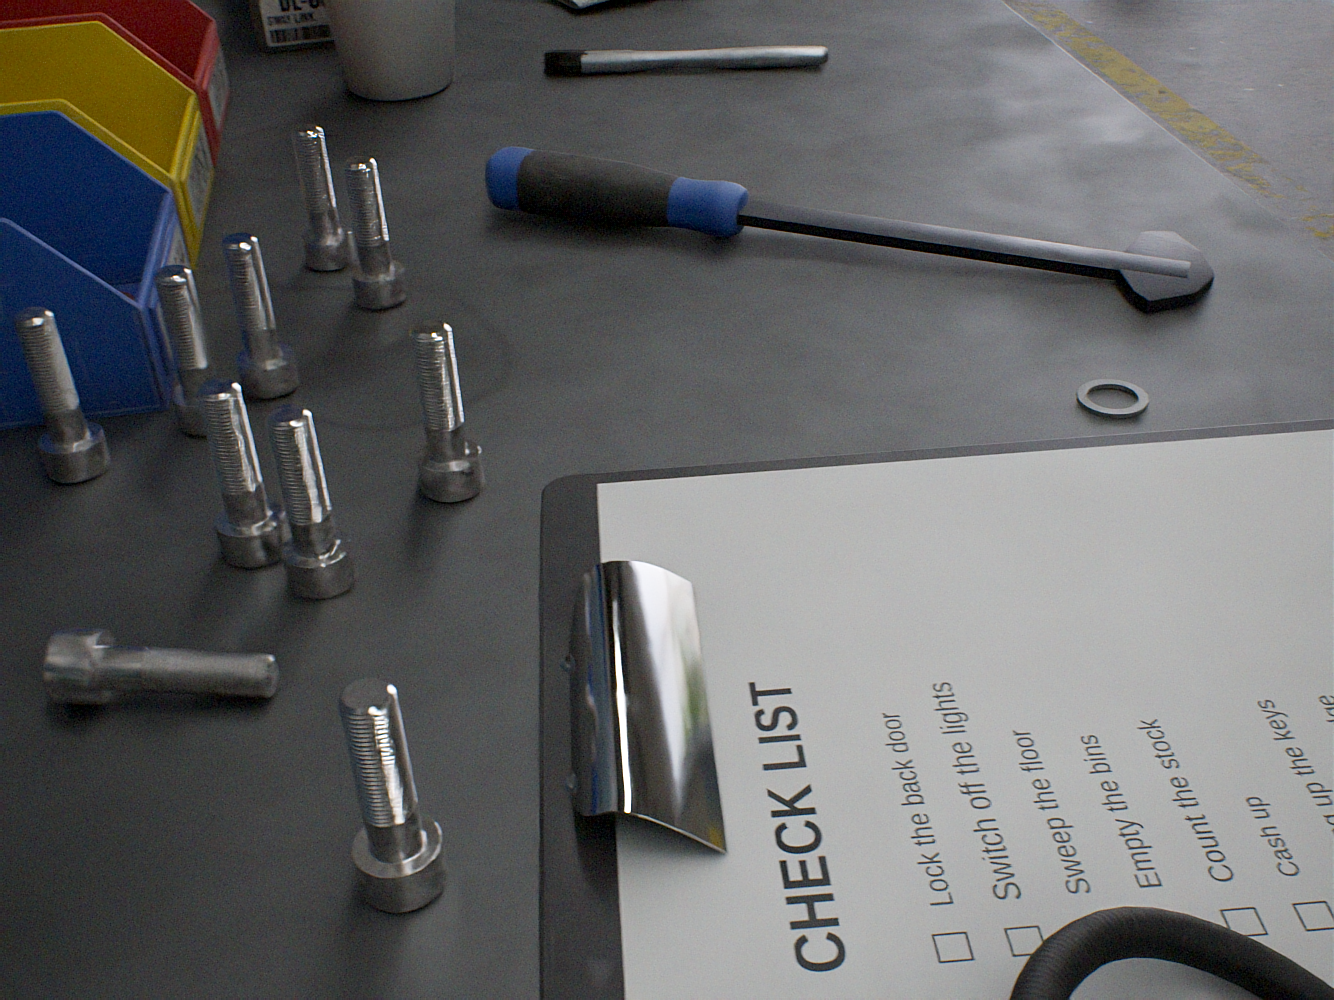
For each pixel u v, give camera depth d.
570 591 0.423
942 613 0.406
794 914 0.323
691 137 0.716
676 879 0.333
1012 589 0.413
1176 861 0.331
